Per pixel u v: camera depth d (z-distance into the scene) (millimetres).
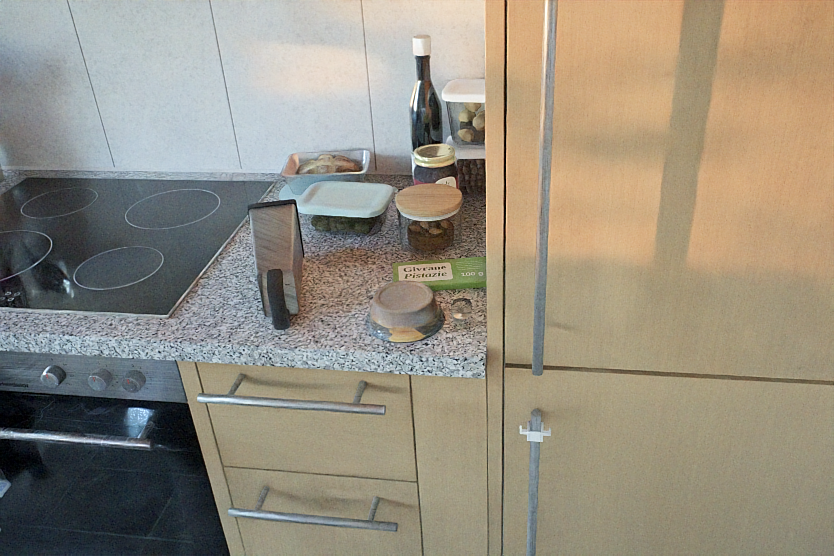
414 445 1132
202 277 1214
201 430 1187
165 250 1294
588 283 935
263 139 1558
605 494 1116
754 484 1060
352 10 1391
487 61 813
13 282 1224
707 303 923
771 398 980
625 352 980
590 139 839
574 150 849
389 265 1215
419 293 1056
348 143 1531
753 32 755
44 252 1312
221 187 1522
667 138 825
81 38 1507
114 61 1521
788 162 817
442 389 1063
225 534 1315
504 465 1118
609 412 1034
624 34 775
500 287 959
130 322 1109
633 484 1096
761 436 1014
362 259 1237
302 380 1097
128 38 1490
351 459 1167
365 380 1078
